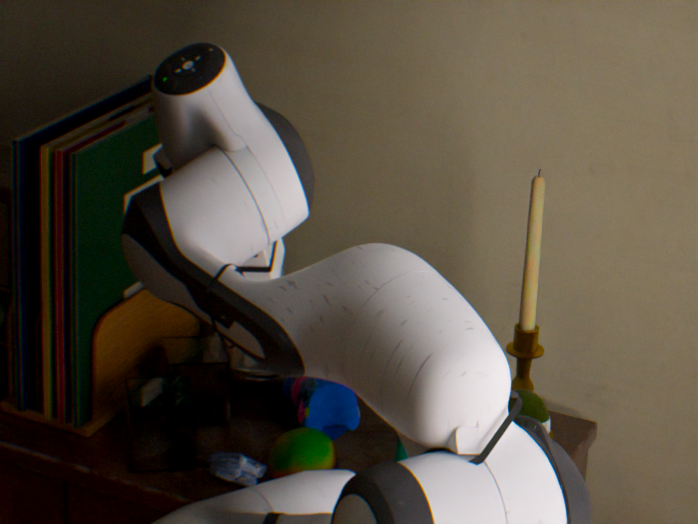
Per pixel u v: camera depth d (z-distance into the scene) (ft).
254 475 6.637
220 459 6.684
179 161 5.253
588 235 7.418
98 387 6.852
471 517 4.290
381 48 7.448
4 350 7.352
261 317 4.655
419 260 4.668
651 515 7.688
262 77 7.638
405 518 4.185
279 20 7.544
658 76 7.153
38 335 6.854
